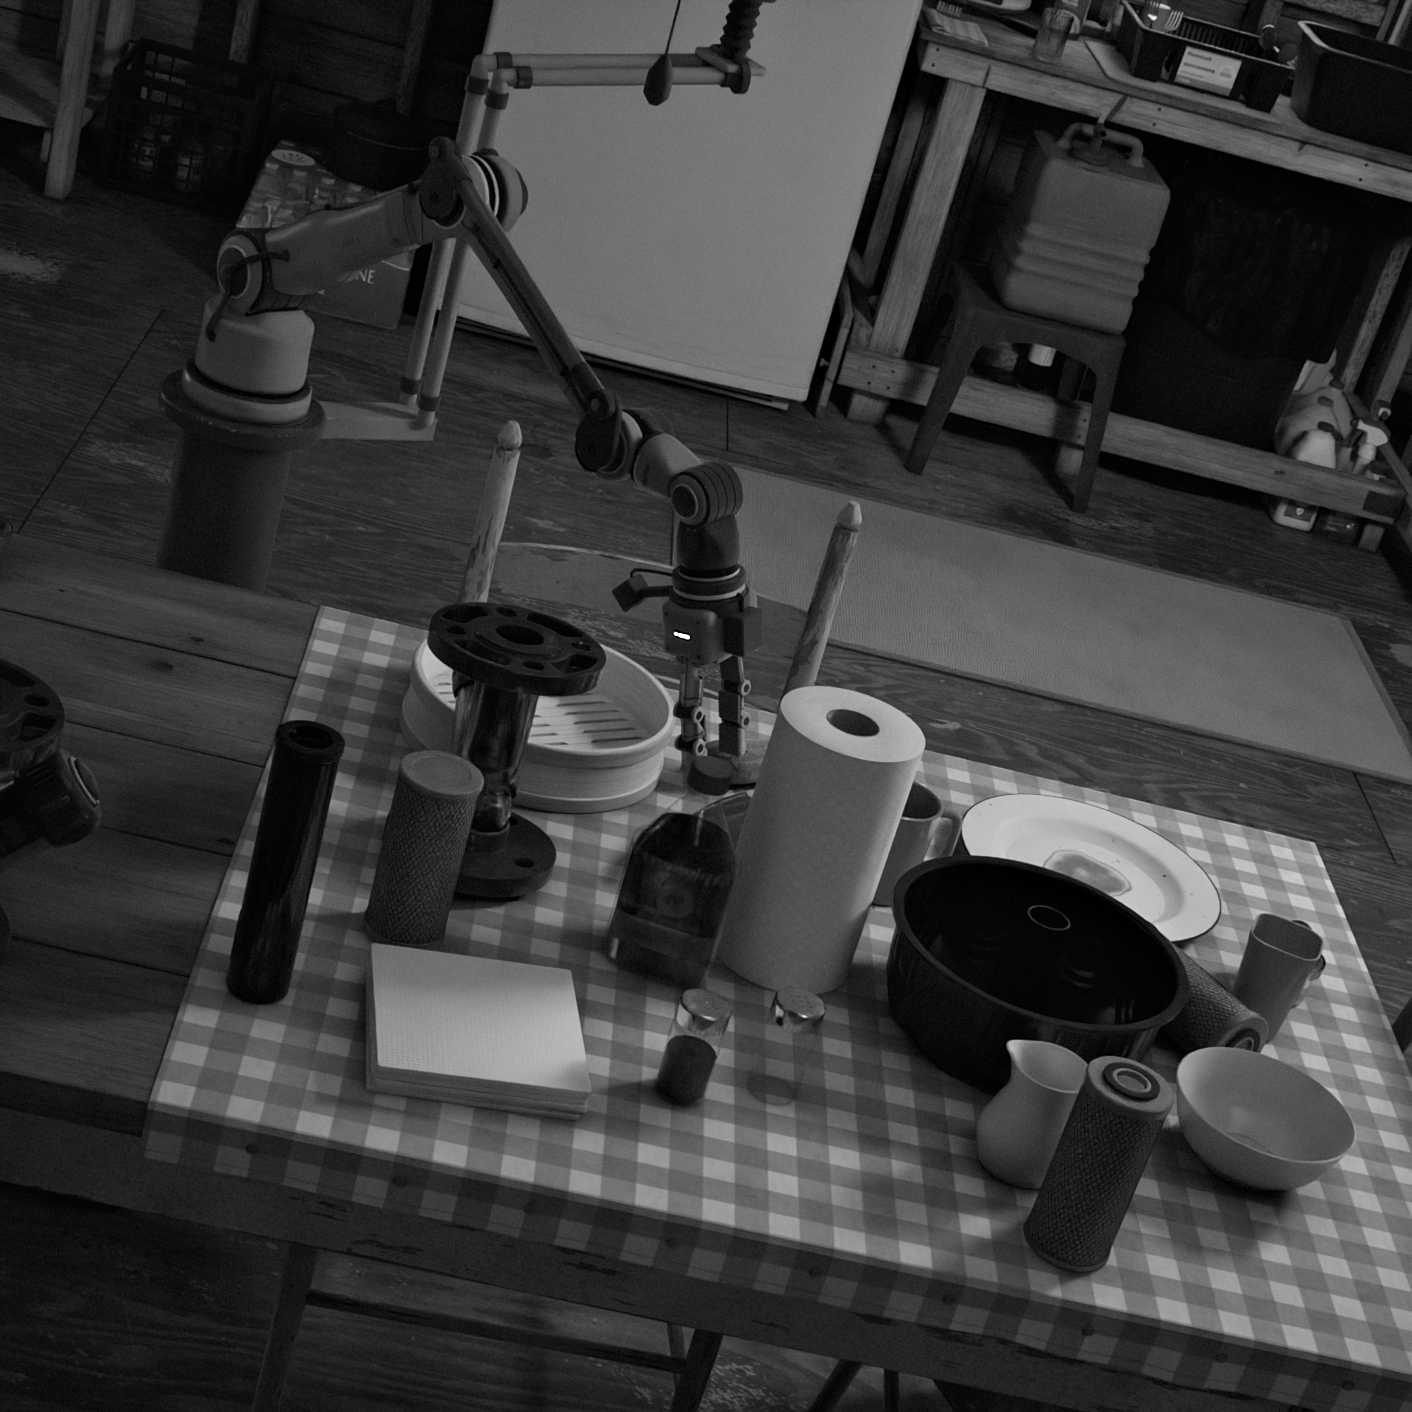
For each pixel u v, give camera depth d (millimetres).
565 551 2604
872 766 2051
